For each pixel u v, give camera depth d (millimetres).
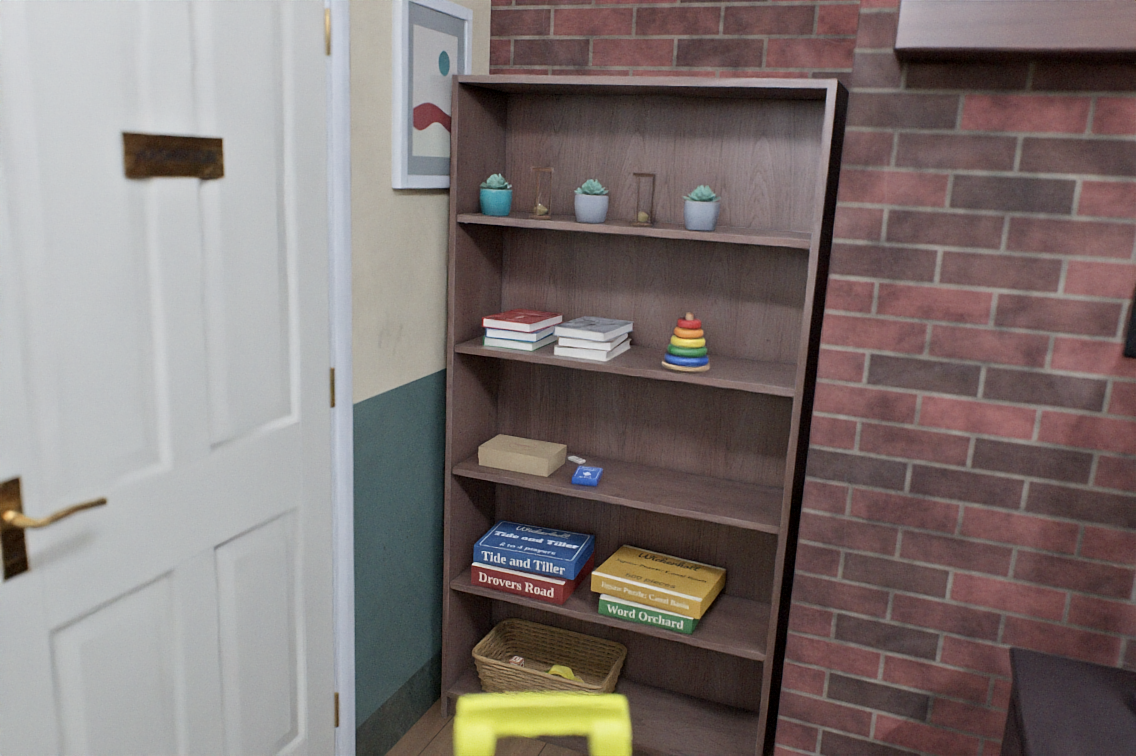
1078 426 1790
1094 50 1525
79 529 1415
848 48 2125
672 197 2326
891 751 2064
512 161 2466
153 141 1449
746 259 2289
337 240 1924
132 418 1490
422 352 2318
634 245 2388
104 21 1345
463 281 2332
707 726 2452
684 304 2371
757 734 2231
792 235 2083
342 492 2062
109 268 1410
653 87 2062
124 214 1423
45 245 1301
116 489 1475
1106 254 1714
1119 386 1750
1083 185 1705
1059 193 1722
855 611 2030
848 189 1858
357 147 1943
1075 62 1671
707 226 2073
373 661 2286
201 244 1595
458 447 2427
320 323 1927
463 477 2479
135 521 1519
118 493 1478
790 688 2124
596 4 2318
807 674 2101
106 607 1500
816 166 2184
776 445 2357
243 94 1633
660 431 2466
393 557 2313
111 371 1438
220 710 1785
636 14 2287
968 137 1759
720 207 2287
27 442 1310
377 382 2137
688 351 2138
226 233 1637
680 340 2146
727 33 2216
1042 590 1876
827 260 2172
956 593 1941
